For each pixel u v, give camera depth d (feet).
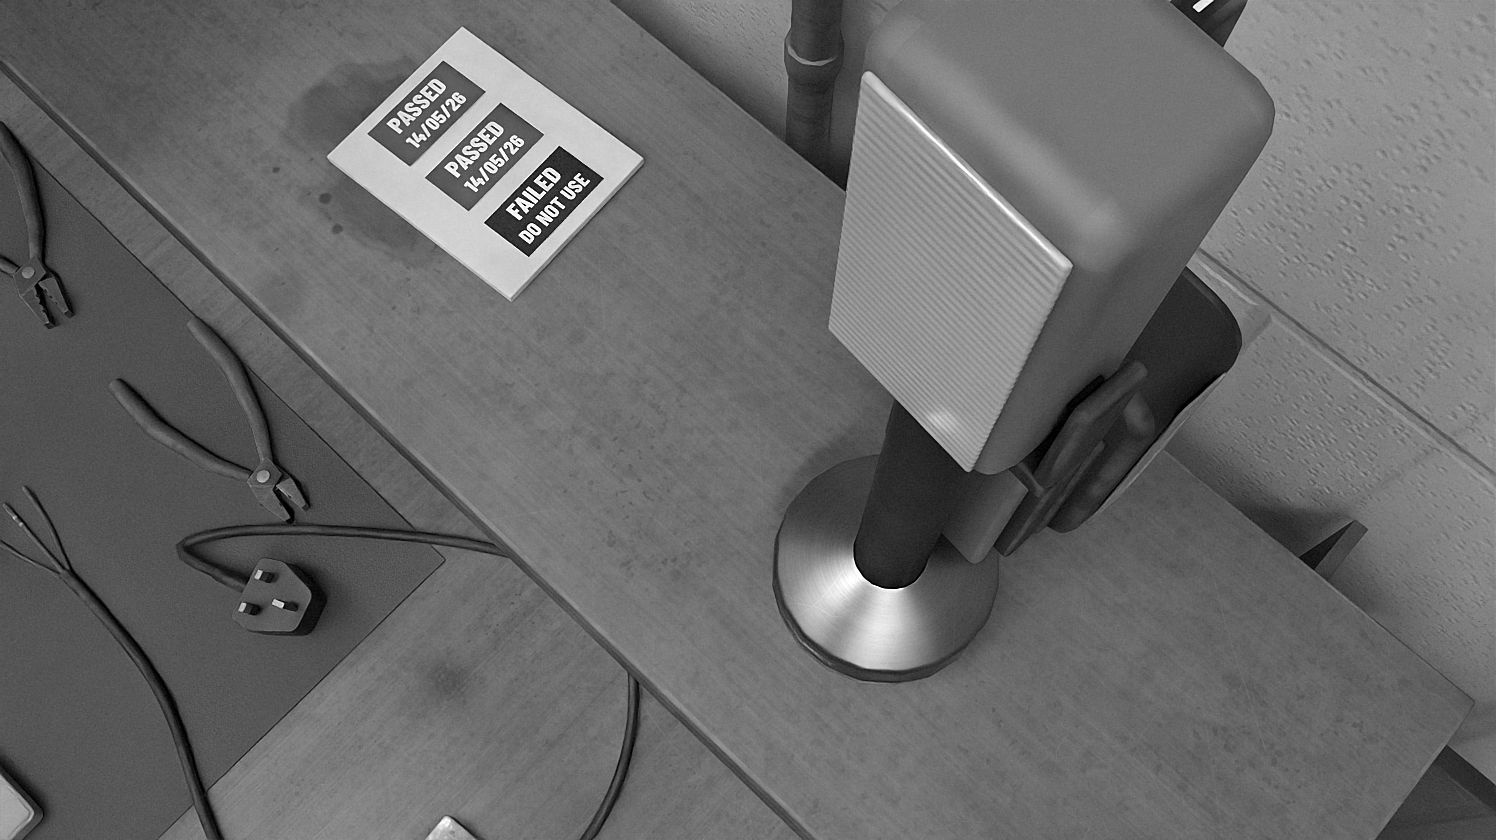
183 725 2.960
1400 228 1.360
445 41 1.926
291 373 3.239
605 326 1.781
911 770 1.596
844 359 1.767
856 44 1.848
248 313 3.290
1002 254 0.697
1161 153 0.651
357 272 1.806
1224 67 0.670
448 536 3.083
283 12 1.941
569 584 1.668
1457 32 1.145
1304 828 1.576
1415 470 1.637
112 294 3.299
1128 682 1.630
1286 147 1.393
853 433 1.734
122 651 3.013
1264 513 1.979
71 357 3.244
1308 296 1.543
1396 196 1.333
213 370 3.234
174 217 1.832
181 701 2.977
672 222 1.832
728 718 1.615
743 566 1.676
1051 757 1.601
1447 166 1.259
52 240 3.346
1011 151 0.657
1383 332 1.495
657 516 1.697
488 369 1.761
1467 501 1.608
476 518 1.732
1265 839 1.571
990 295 0.739
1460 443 1.539
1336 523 1.855
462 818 2.904
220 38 1.926
